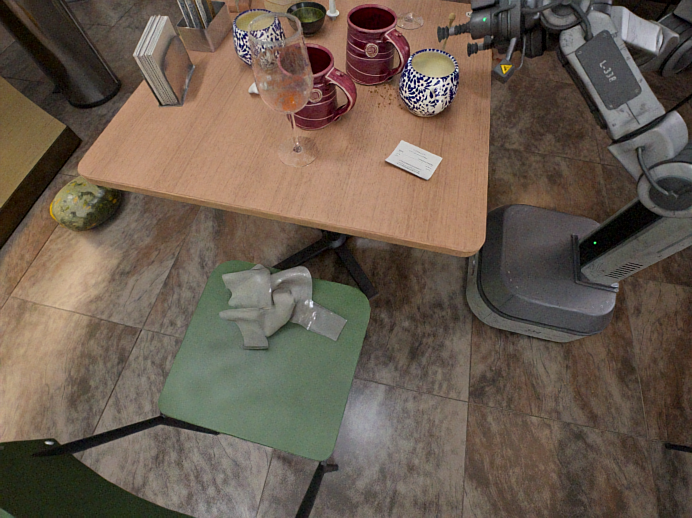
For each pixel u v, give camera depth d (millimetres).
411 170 527
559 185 1460
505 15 454
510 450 996
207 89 626
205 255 1297
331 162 542
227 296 750
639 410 1043
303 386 664
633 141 446
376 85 631
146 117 592
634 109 435
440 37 526
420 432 1019
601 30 416
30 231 1347
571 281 970
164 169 536
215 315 730
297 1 707
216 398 653
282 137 568
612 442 1002
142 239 1330
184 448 996
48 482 350
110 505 363
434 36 707
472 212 498
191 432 1017
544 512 923
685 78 1824
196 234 1341
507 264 995
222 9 672
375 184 522
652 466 971
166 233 1343
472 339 1150
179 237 1334
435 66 581
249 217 1378
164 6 2141
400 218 493
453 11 754
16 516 280
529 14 441
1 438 1000
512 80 1790
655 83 1797
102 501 364
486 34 492
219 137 568
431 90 525
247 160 544
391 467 977
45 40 1374
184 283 1243
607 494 940
